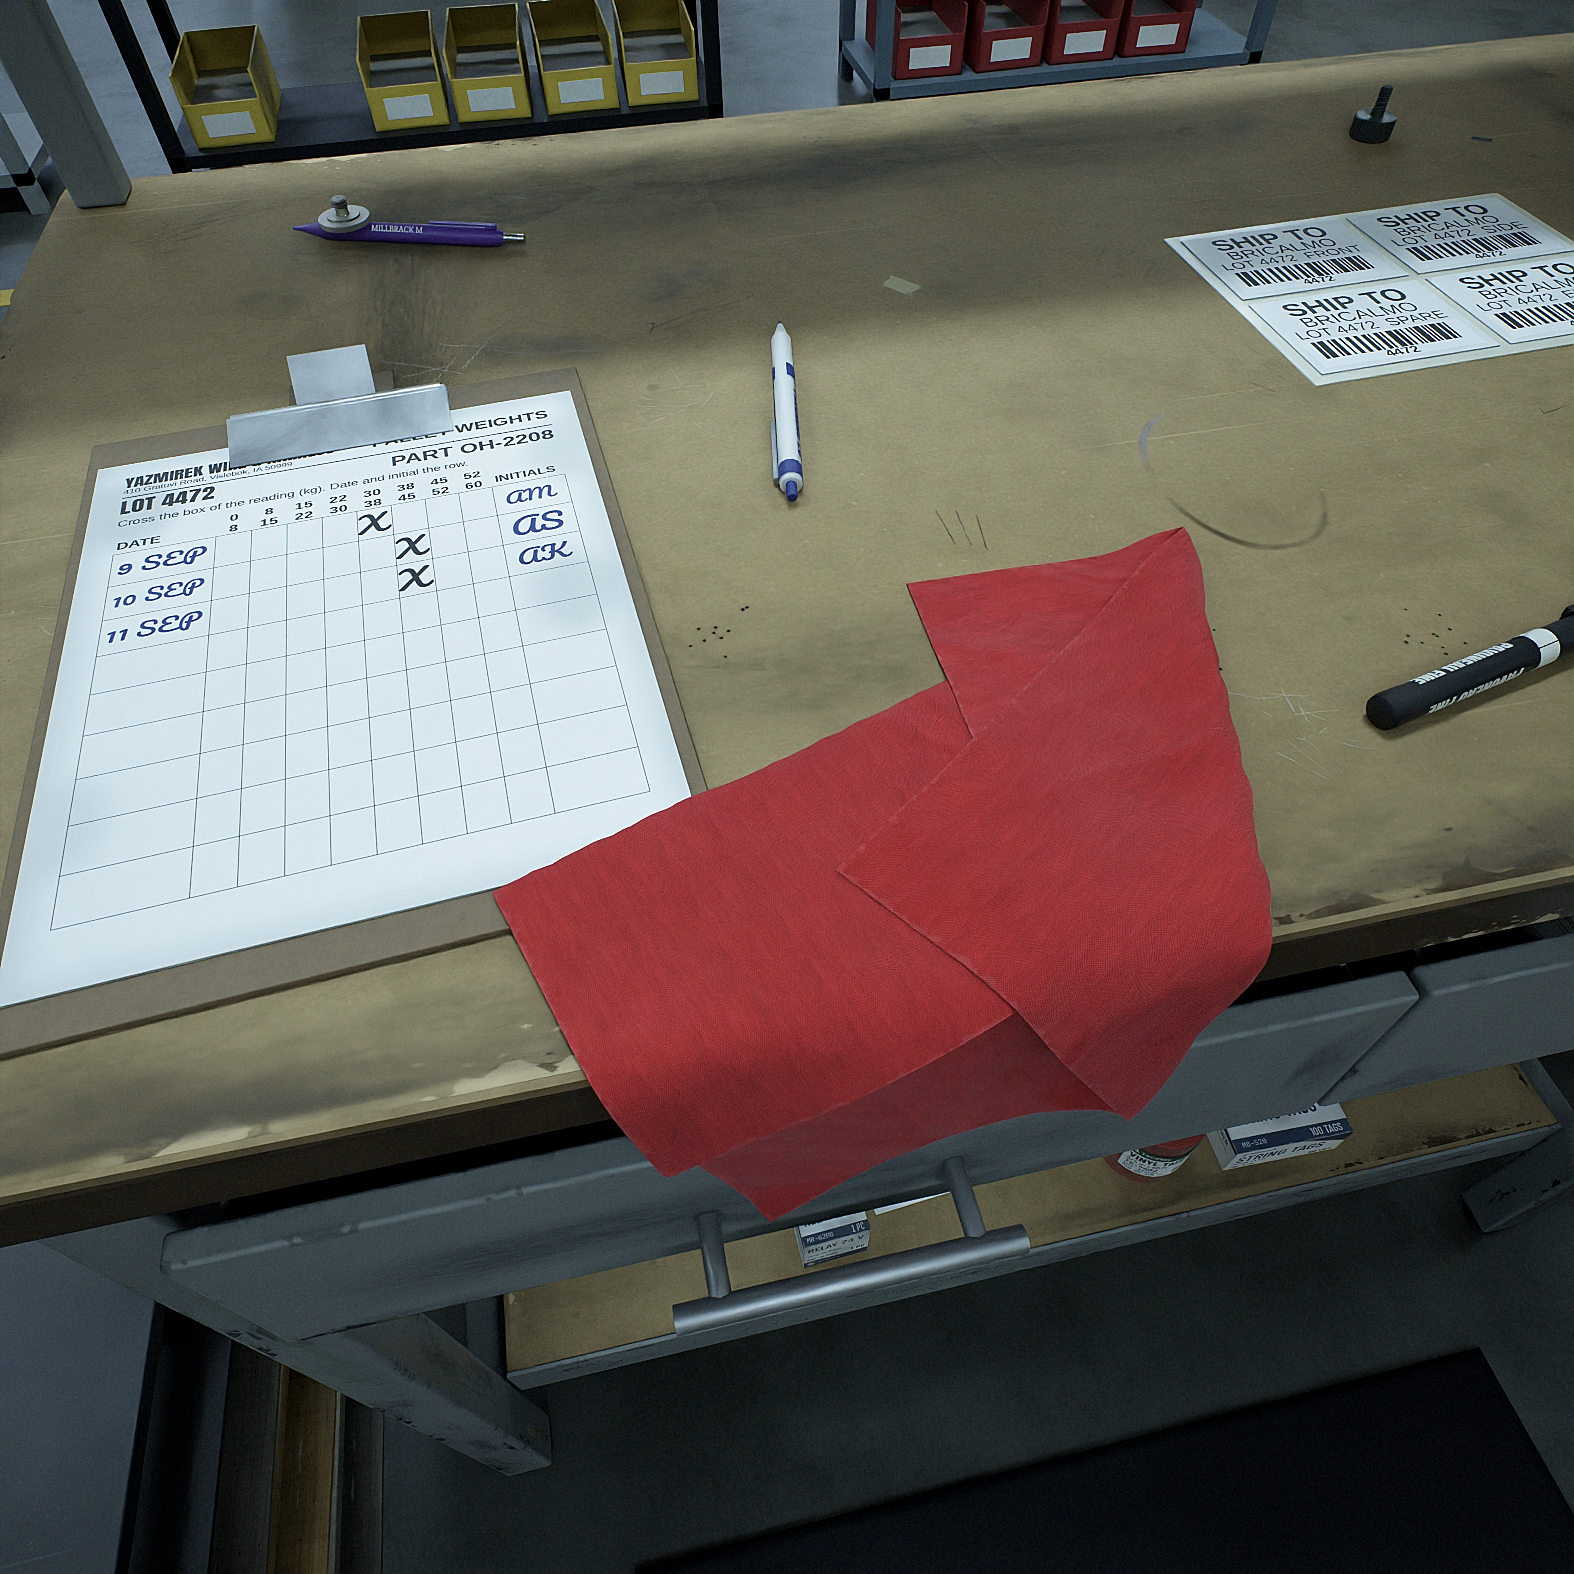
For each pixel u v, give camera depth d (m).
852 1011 0.307
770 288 0.582
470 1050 0.305
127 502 0.464
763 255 0.606
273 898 0.334
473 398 0.513
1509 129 0.700
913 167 0.677
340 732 0.377
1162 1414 1.065
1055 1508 1.012
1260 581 0.426
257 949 0.324
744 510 0.460
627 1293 0.939
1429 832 0.348
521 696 0.387
